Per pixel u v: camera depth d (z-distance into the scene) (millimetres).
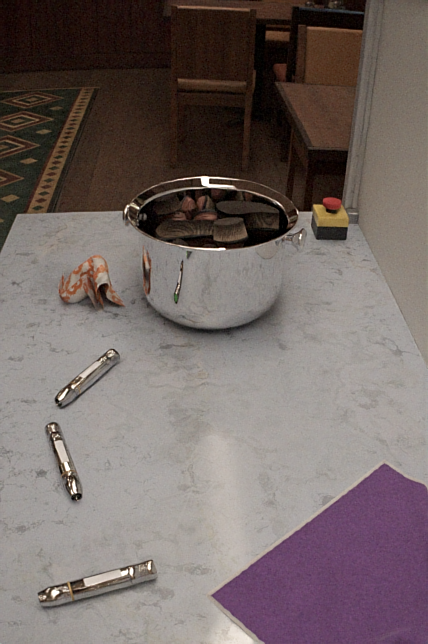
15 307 1209
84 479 901
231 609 759
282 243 1120
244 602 768
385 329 1220
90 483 896
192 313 1114
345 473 940
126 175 3539
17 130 4084
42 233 1436
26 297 1236
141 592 771
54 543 815
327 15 3254
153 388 1056
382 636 730
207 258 1048
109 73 5276
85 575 782
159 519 858
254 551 828
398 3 1169
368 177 1450
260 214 1234
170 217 1238
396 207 1271
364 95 1391
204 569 803
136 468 924
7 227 3012
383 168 1340
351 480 930
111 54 5315
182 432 984
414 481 927
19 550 802
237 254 1052
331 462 955
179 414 1013
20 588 759
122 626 733
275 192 1202
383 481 929
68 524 840
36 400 1017
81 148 3847
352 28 3318
